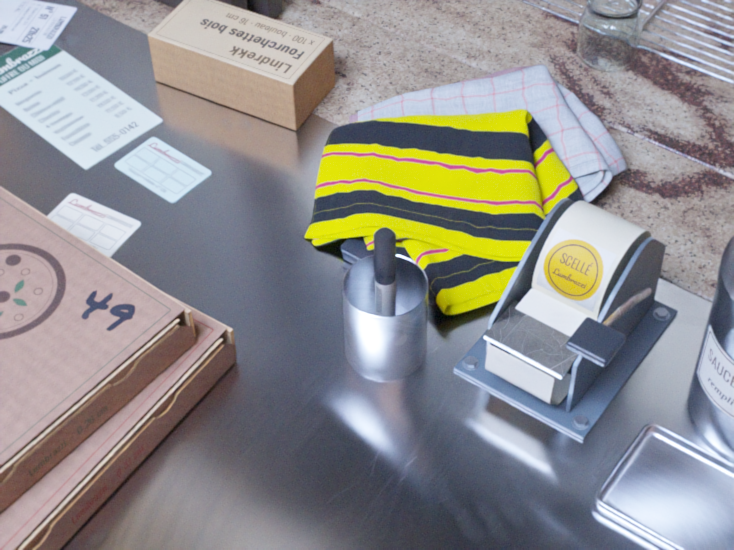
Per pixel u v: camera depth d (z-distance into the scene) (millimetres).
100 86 1410
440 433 1102
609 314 1076
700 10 1485
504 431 1103
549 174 1253
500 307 1096
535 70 1334
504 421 1109
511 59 1432
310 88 1353
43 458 1019
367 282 1145
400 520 1046
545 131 1297
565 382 1128
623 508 1047
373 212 1229
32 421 1018
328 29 1473
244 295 1209
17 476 1002
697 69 1413
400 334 1096
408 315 1083
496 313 1096
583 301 1089
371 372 1133
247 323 1186
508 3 1500
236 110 1383
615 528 1039
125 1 1513
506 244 1205
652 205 1279
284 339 1173
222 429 1108
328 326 1182
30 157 1339
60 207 1288
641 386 1132
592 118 1311
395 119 1290
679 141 1340
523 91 1326
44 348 1067
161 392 1085
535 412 1111
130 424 1064
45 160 1335
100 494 1049
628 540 1031
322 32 1469
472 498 1059
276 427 1109
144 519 1051
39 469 1021
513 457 1085
